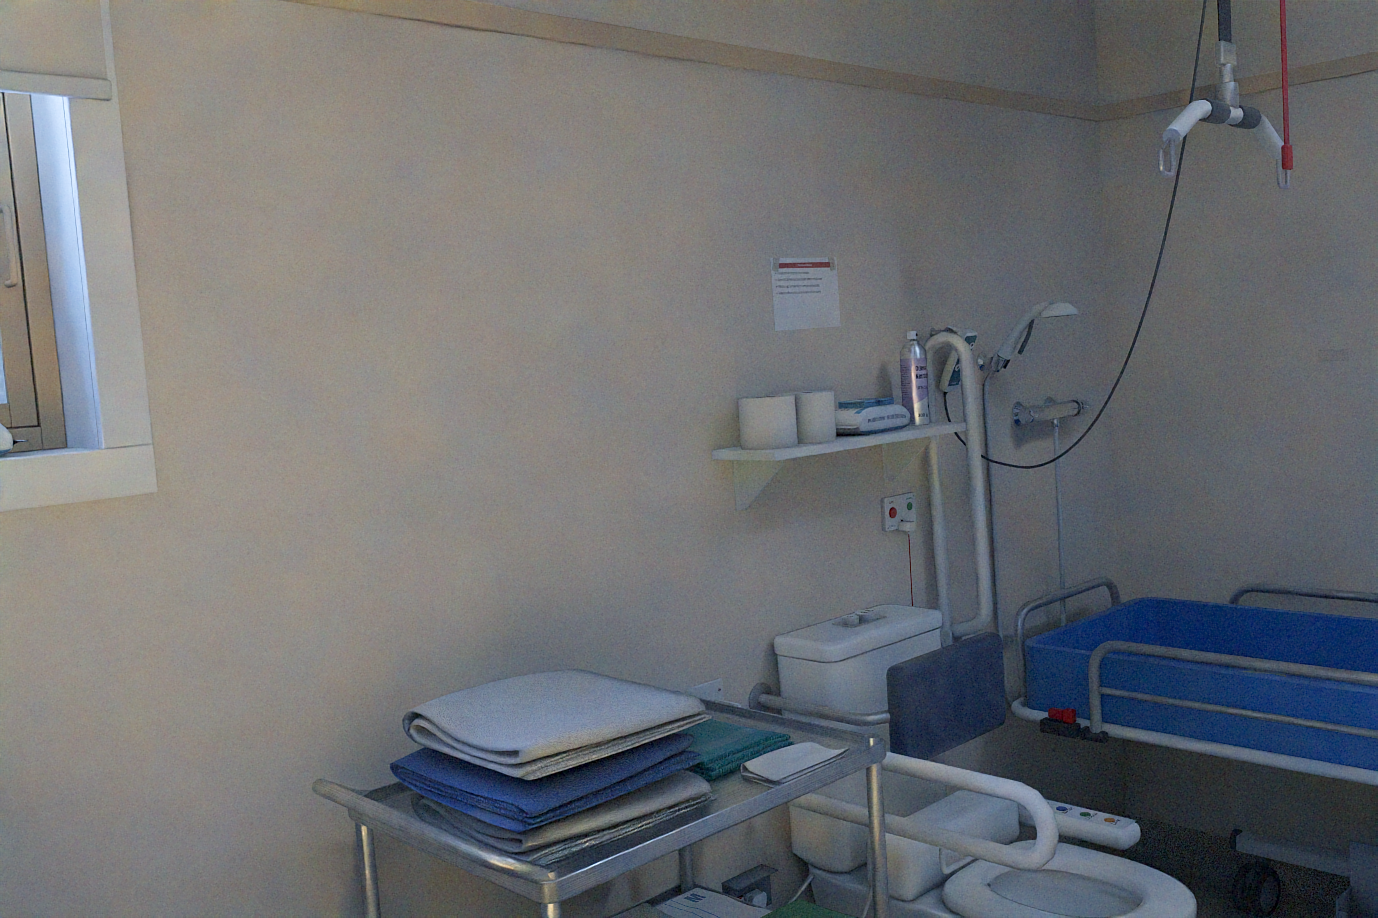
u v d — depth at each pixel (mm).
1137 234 3464
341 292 1937
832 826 2528
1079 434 3460
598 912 2308
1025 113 3250
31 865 1645
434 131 2046
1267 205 3208
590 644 2286
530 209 2180
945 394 3009
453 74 2069
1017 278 3235
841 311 2756
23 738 1636
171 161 1756
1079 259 3446
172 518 1765
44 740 1654
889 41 2858
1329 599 3200
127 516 1723
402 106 2005
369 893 1868
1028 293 3272
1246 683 2616
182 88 1765
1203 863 3506
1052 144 3342
